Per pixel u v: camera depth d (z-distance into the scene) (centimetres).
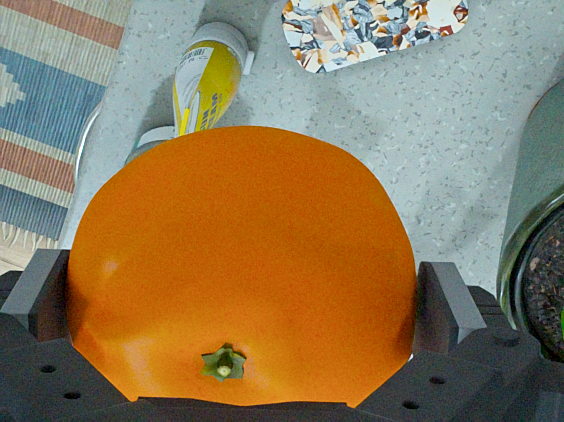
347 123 53.3
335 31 49.1
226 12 50.8
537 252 42.7
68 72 156.7
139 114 54.4
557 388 17.4
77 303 20.0
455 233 56.2
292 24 49.2
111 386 14.6
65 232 59.0
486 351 17.4
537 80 50.9
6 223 173.5
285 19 49.1
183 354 19.5
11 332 17.3
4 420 15.4
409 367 15.6
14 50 155.7
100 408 14.0
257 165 19.4
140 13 51.4
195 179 19.3
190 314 19.0
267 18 50.8
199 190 19.1
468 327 18.6
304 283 19.0
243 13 50.8
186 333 19.1
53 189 168.3
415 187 54.9
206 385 19.9
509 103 51.7
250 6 50.5
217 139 20.1
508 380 16.4
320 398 20.1
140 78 53.3
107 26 151.9
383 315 19.8
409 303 20.7
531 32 49.7
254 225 18.9
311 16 48.9
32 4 151.4
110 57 154.5
